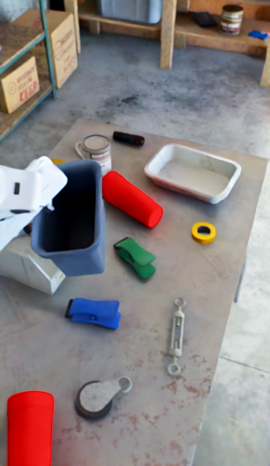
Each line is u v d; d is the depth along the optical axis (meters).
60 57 3.328
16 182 0.697
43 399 0.809
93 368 0.932
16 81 2.899
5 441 0.830
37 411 0.791
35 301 1.047
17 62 2.937
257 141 2.965
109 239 1.186
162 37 3.479
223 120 3.138
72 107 3.241
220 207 1.276
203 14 3.614
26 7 3.909
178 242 1.181
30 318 1.015
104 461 0.808
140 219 1.193
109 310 0.973
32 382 0.910
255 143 2.949
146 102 3.297
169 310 1.033
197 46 3.961
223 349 1.905
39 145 2.914
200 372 0.928
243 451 1.621
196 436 0.839
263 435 1.661
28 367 0.933
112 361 0.944
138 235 1.197
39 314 1.023
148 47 3.942
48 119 3.129
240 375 1.824
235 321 2.001
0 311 1.027
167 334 0.989
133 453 0.818
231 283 1.089
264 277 2.175
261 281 2.158
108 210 1.264
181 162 1.413
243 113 3.203
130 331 0.994
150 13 3.476
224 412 1.719
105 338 0.981
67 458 0.811
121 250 1.142
